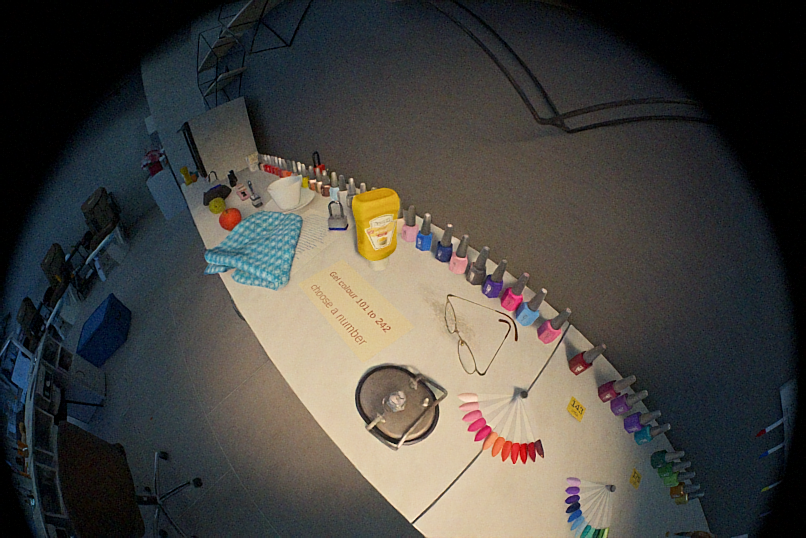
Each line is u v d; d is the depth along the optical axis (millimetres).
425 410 301
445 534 250
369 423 301
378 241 363
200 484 838
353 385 331
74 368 651
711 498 164
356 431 305
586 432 304
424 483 279
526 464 287
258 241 435
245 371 1132
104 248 1398
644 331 271
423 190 455
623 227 211
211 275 1451
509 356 357
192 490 842
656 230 166
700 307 153
